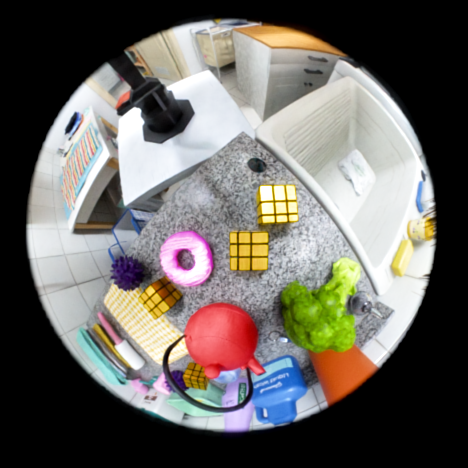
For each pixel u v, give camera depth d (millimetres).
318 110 274
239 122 356
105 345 257
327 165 502
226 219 260
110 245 831
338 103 291
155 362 274
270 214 197
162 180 375
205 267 228
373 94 216
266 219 197
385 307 178
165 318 266
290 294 185
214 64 944
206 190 265
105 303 289
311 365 222
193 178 268
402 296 155
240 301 254
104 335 276
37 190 322
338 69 247
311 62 444
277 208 195
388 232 258
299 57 417
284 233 249
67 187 517
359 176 498
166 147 378
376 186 457
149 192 400
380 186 423
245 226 256
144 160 385
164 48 630
